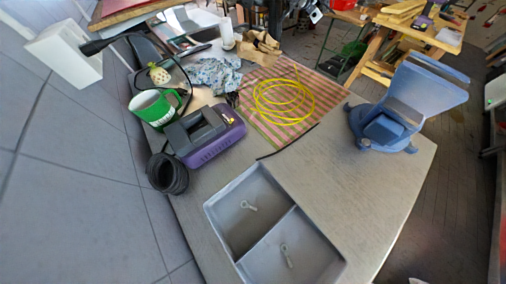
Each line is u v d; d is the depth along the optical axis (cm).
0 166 7.6
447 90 18.1
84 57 20.2
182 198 25.5
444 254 73.1
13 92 10.7
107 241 11.9
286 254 19.8
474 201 87.7
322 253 19.7
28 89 12.4
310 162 28.4
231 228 22.2
